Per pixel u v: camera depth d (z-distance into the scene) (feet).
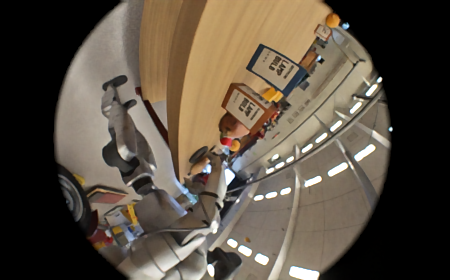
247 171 51.856
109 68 0.893
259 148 40.585
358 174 3.921
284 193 18.722
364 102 7.079
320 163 14.624
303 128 25.312
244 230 17.480
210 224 0.359
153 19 0.615
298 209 11.580
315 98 19.027
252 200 28.437
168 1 0.480
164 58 1.351
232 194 47.625
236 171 58.344
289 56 0.664
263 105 0.365
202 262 0.362
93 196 1.499
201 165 0.999
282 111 28.102
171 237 0.257
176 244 0.237
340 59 9.166
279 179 25.735
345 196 5.406
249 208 25.399
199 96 0.321
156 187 0.981
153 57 1.172
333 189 8.025
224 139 0.866
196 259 0.370
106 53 0.645
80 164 1.033
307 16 0.218
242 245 13.046
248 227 17.615
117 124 0.701
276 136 33.100
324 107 18.259
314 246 4.213
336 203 6.086
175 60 0.210
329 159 12.656
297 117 25.439
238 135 0.670
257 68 0.345
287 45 0.442
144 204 0.646
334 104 14.499
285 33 0.303
